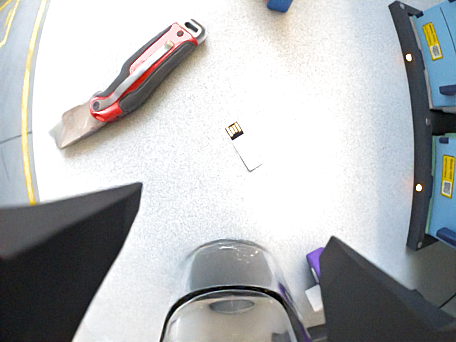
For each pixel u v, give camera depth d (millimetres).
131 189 66
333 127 200
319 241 213
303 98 196
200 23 183
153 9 178
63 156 191
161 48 165
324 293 71
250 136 198
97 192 55
